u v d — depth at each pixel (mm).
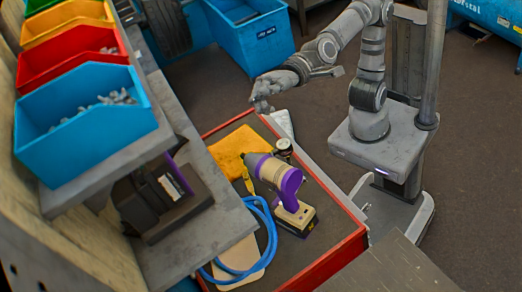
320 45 751
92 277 346
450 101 2661
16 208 294
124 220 643
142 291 521
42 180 345
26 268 234
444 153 2332
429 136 1263
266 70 2747
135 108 396
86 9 606
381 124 1173
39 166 335
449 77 2848
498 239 1922
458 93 2721
